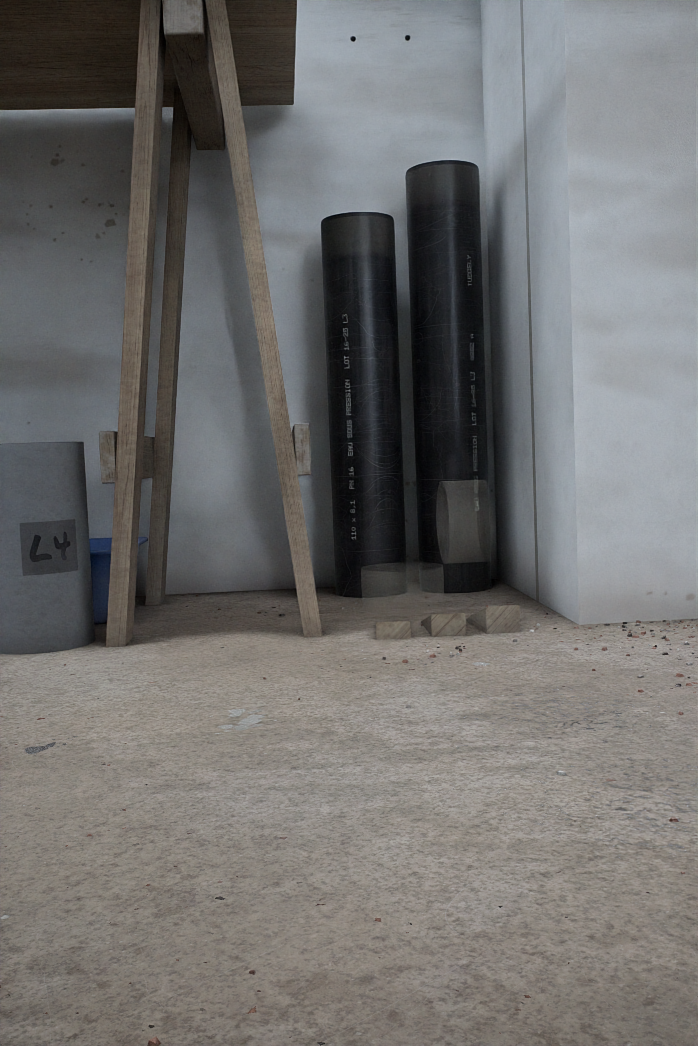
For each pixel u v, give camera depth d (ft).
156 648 3.730
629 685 2.867
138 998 1.297
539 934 1.424
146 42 3.654
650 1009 1.224
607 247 3.781
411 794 2.028
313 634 3.840
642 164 3.768
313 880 1.636
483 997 1.266
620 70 3.739
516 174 4.541
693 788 1.997
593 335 3.800
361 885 1.609
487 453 4.944
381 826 1.860
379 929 1.458
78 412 5.141
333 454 4.877
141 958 1.401
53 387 5.125
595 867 1.642
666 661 3.161
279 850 1.766
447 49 5.139
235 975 1.345
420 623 4.042
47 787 2.164
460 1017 1.224
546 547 4.306
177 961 1.389
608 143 3.755
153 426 5.171
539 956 1.363
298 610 4.513
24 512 3.683
